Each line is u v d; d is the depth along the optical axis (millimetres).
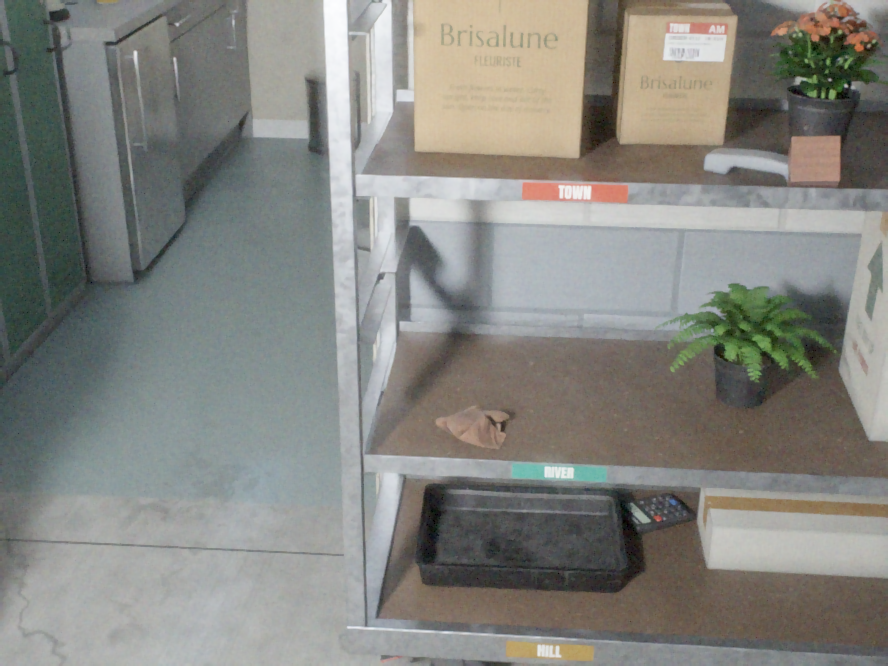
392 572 2324
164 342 3762
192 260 4407
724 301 2208
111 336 3799
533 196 1783
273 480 3024
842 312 2495
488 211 2455
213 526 2836
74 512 2887
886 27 2241
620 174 1871
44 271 3720
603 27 2277
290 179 5316
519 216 2455
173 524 2843
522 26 1867
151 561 2708
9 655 2419
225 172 5401
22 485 2996
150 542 2776
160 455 3132
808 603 2250
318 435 3234
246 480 3023
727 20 1933
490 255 2498
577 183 1769
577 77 1891
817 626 2189
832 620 2206
